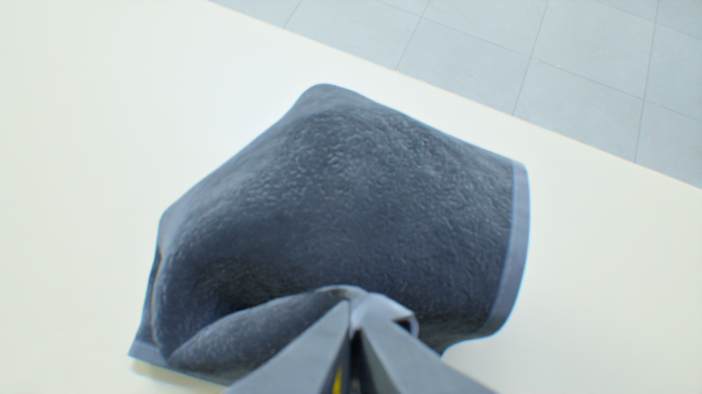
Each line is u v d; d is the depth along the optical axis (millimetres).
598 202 219
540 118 1190
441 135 150
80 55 230
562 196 219
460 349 185
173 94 224
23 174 200
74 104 217
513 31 1314
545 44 1304
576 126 1189
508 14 1342
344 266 124
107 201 198
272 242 126
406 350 81
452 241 127
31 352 171
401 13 1306
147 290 180
